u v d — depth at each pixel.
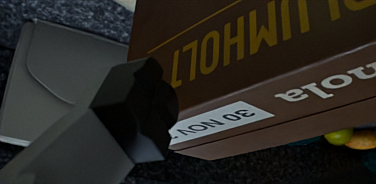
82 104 0.070
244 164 0.770
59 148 0.063
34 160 0.059
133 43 0.168
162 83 0.084
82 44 0.455
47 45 0.423
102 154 0.071
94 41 0.468
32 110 0.394
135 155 0.076
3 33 0.452
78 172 0.067
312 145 0.965
